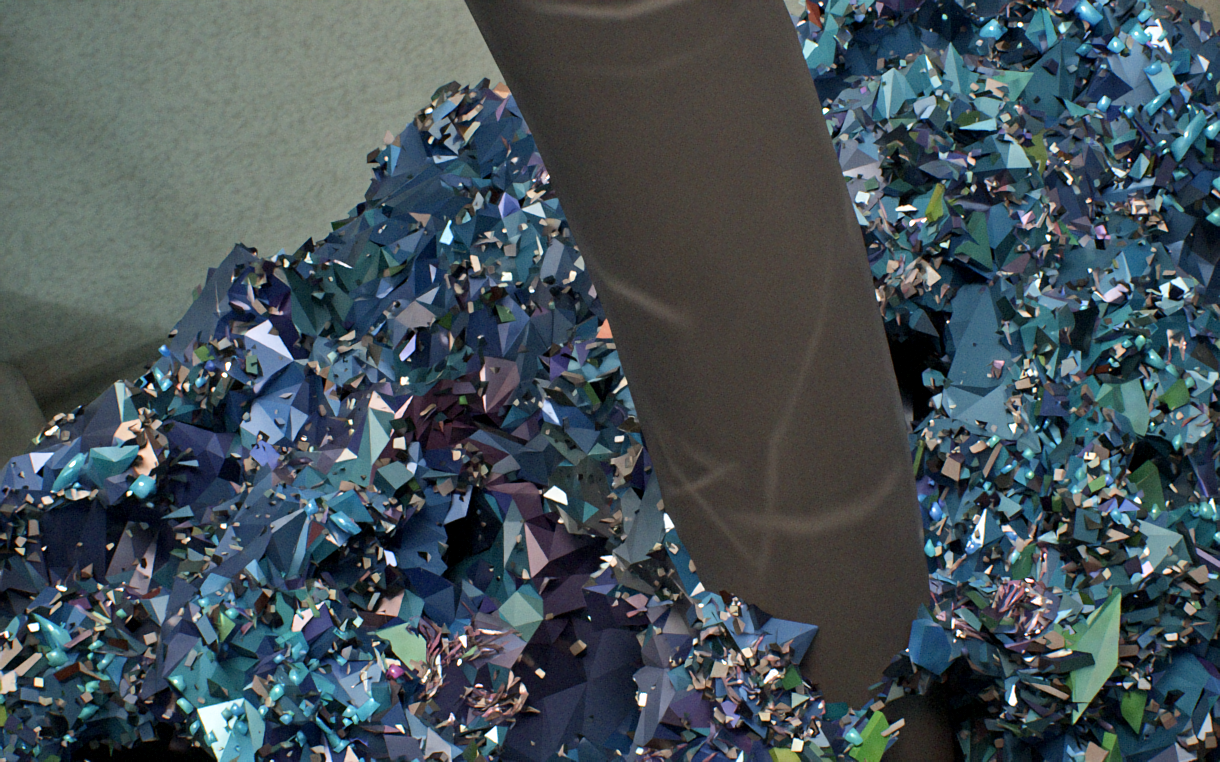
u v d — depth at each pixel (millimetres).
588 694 117
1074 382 113
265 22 506
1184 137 124
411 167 127
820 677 108
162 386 120
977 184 116
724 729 107
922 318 115
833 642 107
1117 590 108
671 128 91
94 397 556
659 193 93
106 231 524
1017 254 116
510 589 116
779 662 106
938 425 112
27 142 500
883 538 105
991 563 110
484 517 117
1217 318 116
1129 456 114
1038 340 112
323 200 544
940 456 111
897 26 128
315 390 120
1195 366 116
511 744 115
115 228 524
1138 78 124
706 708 107
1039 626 108
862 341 100
